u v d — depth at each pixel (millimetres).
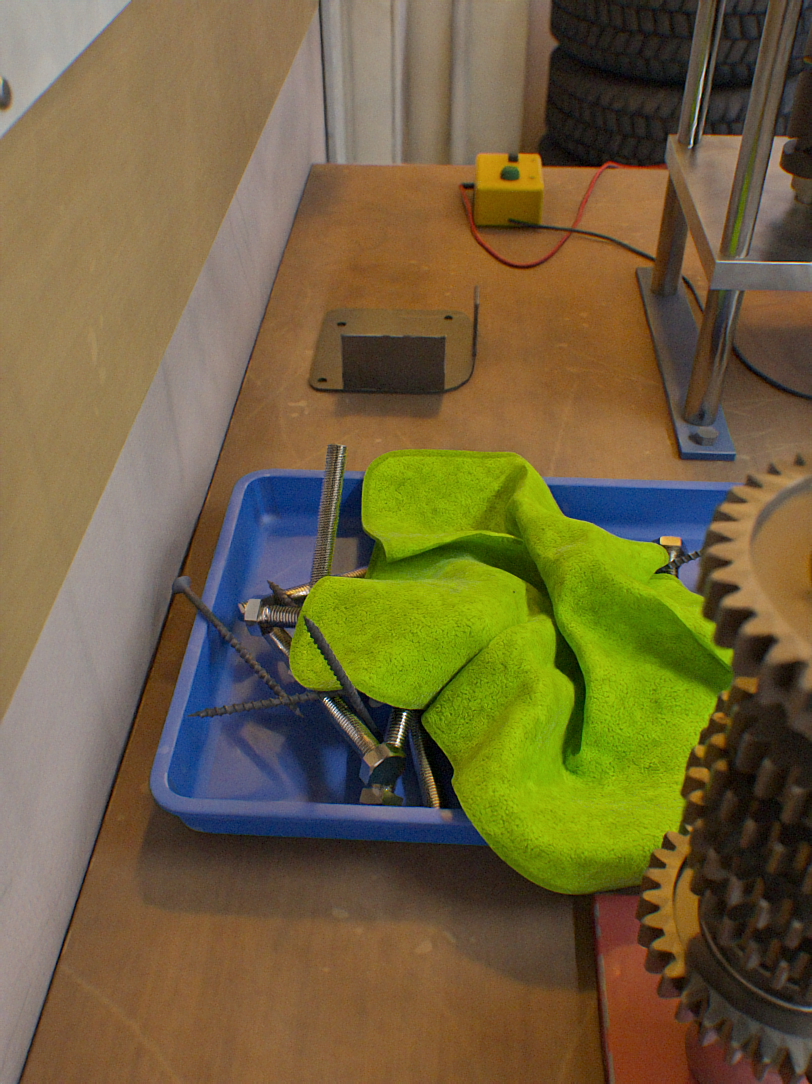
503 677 438
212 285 613
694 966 297
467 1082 363
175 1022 379
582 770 451
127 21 391
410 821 407
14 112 292
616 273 821
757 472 248
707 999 289
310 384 700
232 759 463
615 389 695
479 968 394
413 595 459
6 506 299
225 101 555
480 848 433
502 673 437
